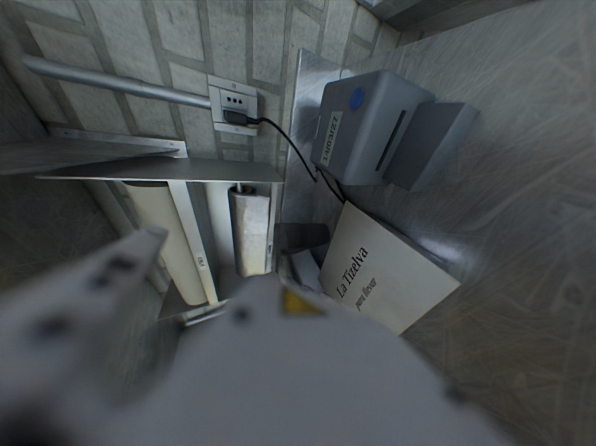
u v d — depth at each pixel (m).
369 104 0.147
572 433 0.114
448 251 0.174
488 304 0.149
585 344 0.108
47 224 0.213
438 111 0.147
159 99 0.240
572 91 0.105
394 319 0.188
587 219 0.104
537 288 0.123
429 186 0.187
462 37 0.152
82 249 0.257
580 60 0.102
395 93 0.145
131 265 0.052
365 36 0.312
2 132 0.178
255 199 0.318
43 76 0.200
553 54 0.110
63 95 0.214
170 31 0.218
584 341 0.108
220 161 0.323
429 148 0.156
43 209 0.210
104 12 0.191
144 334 0.397
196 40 0.231
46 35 0.185
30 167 0.148
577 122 0.105
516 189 0.129
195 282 0.354
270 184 0.419
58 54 0.195
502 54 0.131
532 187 0.122
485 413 0.156
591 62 0.099
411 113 0.166
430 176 0.175
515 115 0.127
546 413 0.124
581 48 0.102
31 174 0.200
